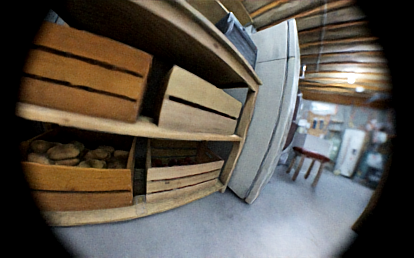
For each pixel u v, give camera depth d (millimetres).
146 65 216
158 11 157
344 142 1261
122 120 211
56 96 94
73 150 173
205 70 592
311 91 1977
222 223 360
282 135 438
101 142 365
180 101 345
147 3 135
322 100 2021
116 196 222
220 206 476
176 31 280
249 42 449
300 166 889
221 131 481
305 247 179
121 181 232
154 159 591
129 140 468
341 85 1108
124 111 210
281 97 475
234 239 277
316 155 792
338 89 1276
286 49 443
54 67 78
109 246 123
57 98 96
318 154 797
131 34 302
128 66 189
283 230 302
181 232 277
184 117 331
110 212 195
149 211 275
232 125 533
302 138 1298
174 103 296
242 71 412
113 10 163
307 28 695
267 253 200
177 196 401
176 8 178
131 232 203
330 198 503
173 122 309
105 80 164
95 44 125
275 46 504
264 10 764
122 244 150
